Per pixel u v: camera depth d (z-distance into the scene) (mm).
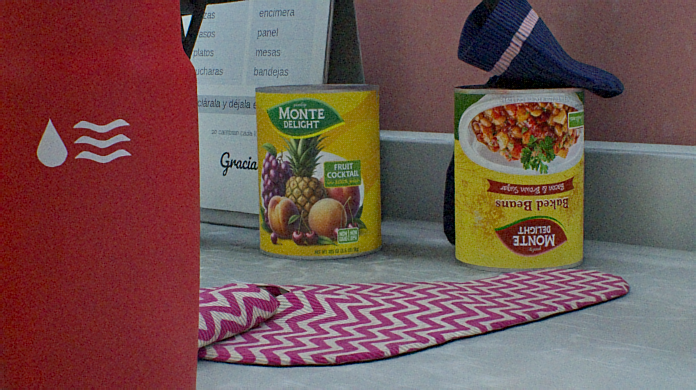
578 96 660
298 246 708
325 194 702
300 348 496
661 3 702
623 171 712
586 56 740
